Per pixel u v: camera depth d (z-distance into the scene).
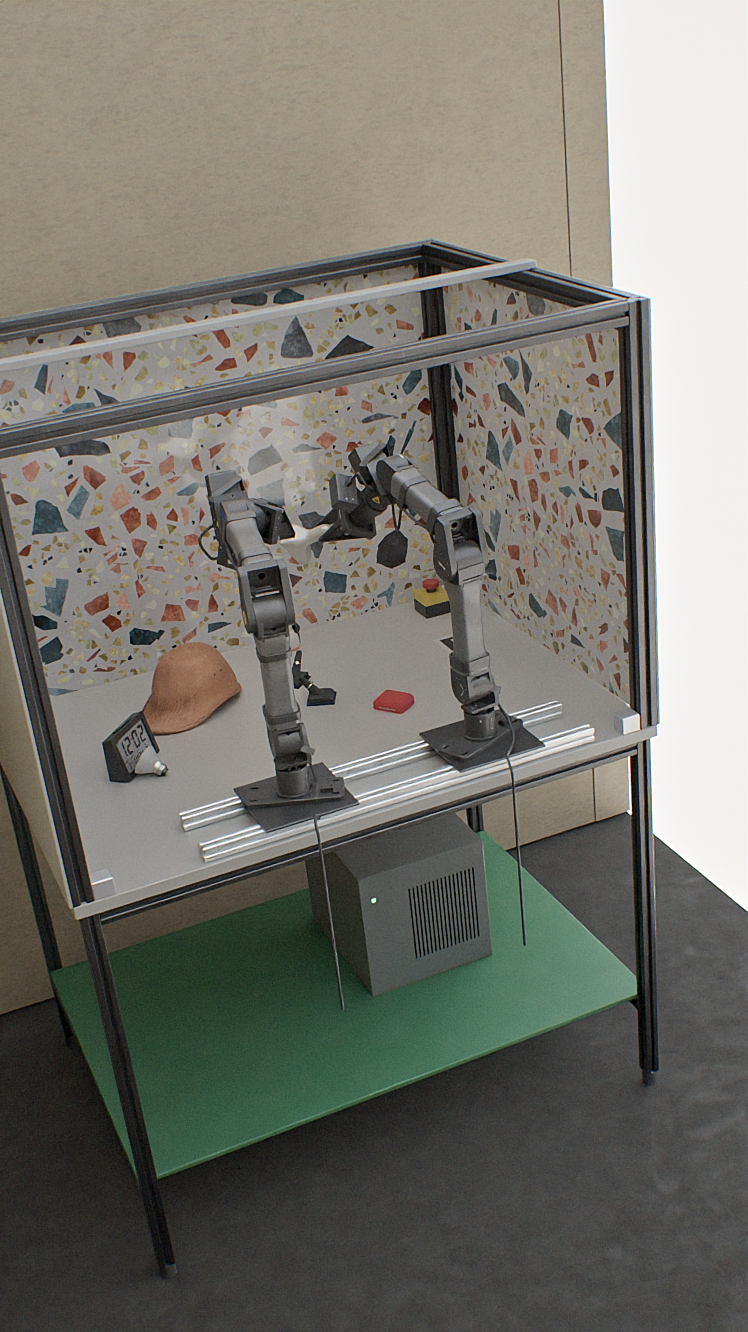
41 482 3.282
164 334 2.774
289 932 3.740
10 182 3.193
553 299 2.919
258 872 2.821
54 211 3.249
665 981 3.805
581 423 3.028
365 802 2.863
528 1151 3.325
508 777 2.963
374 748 3.099
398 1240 3.135
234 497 2.906
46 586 3.373
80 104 3.190
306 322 3.390
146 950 3.733
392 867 3.370
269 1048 3.351
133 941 4.015
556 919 3.677
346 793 2.873
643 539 2.893
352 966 3.568
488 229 3.657
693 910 4.063
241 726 3.249
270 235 3.453
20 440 2.344
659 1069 3.518
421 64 3.443
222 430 3.404
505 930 3.657
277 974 3.591
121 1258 3.166
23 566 3.335
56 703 3.445
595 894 4.175
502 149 3.595
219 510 2.900
